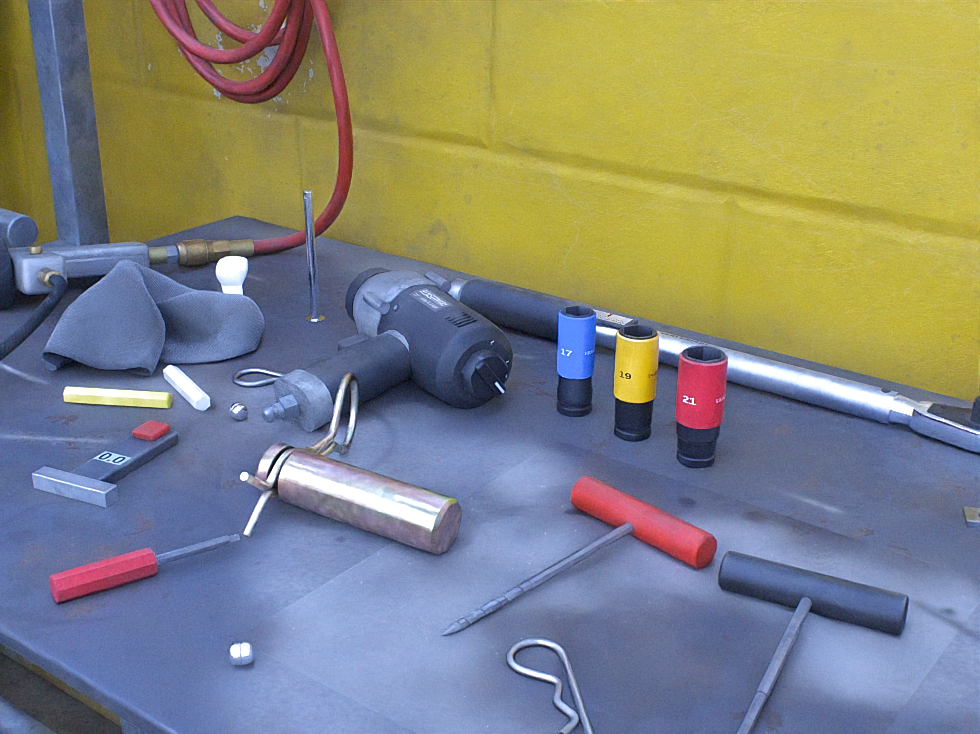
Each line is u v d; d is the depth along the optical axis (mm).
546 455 870
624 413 885
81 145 1354
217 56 1224
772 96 994
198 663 651
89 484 803
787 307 1042
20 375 989
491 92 1158
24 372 995
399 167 1254
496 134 1169
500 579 726
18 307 1129
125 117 1491
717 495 820
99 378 985
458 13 1153
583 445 885
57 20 1295
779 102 992
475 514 795
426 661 654
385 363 922
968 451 882
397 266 1244
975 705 625
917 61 918
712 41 1010
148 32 1419
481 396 916
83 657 654
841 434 905
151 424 875
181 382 954
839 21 944
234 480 833
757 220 1035
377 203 1287
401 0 1188
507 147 1166
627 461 863
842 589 683
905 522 790
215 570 732
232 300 1051
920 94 924
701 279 1084
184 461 858
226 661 652
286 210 1372
